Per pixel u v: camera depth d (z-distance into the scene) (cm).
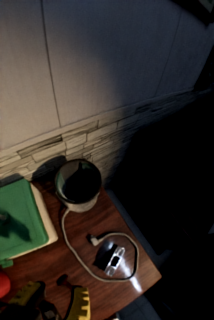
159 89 42.9
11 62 16.2
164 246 64.0
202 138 103.2
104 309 17.4
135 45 24.5
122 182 92.3
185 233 44.1
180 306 25.6
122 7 16.6
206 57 43.8
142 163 62.0
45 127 29.7
